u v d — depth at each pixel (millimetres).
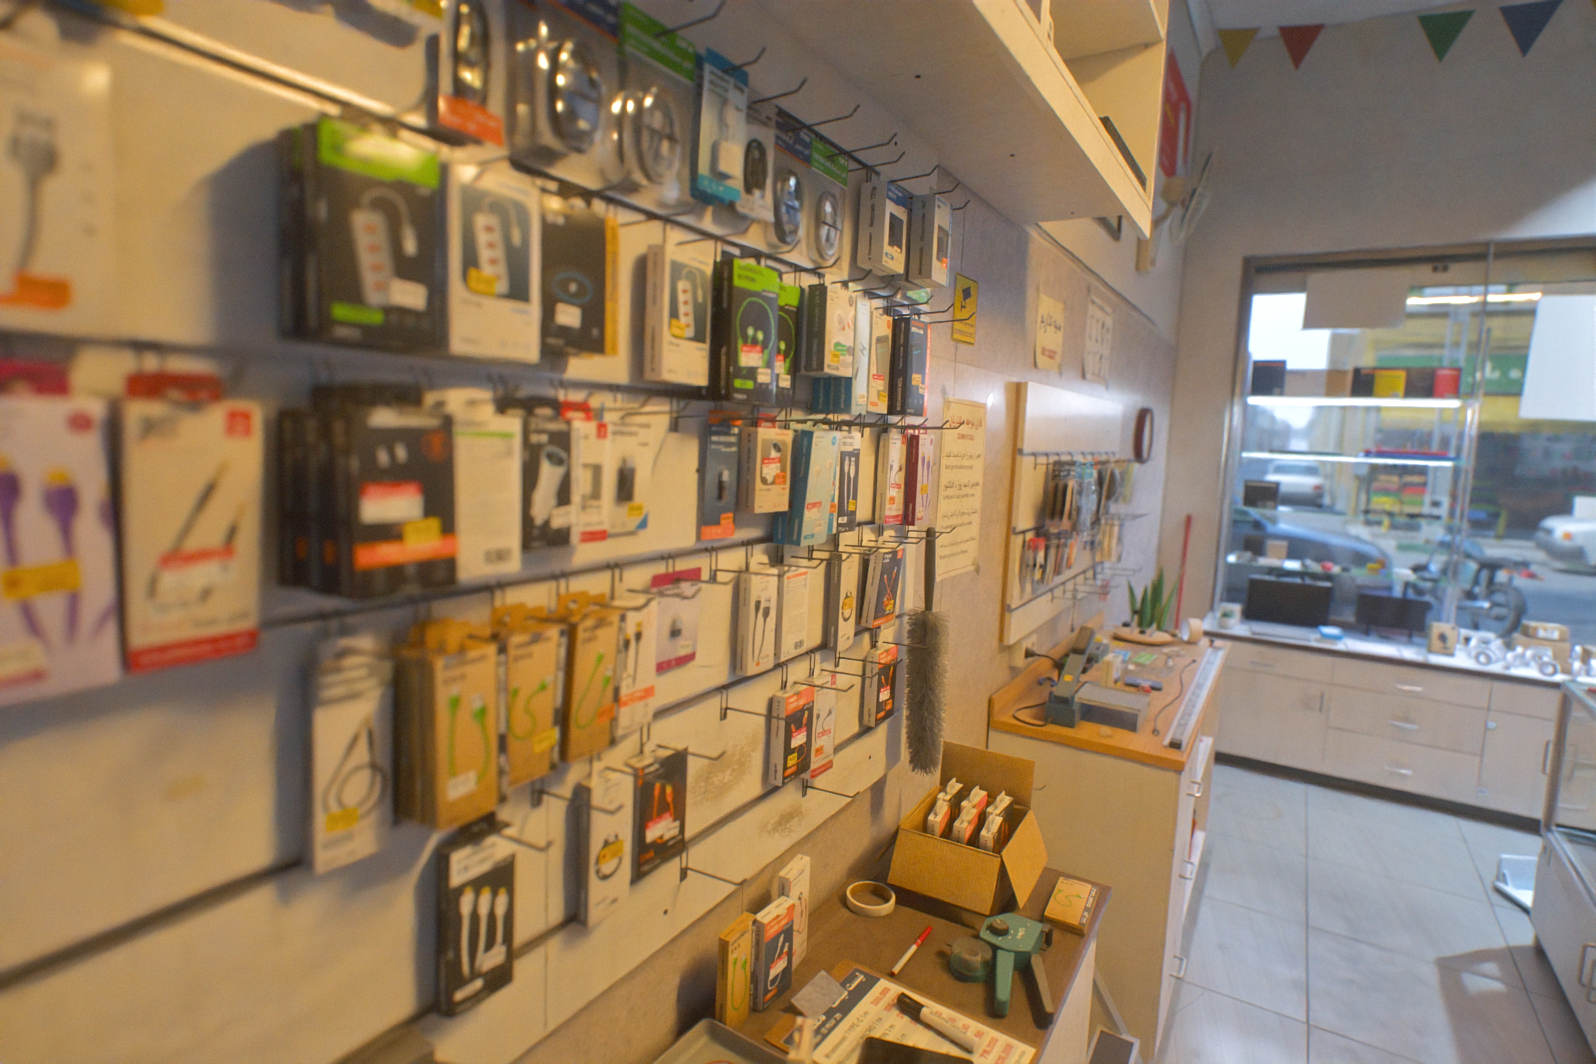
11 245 471
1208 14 4302
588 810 924
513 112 784
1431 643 4064
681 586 1047
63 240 490
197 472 532
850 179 1342
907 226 1425
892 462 1510
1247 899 3133
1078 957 1404
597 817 929
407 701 709
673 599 1036
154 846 585
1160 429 4632
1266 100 4549
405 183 627
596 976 994
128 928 587
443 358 744
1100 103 2018
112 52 525
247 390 609
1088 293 2911
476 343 690
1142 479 4263
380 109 674
